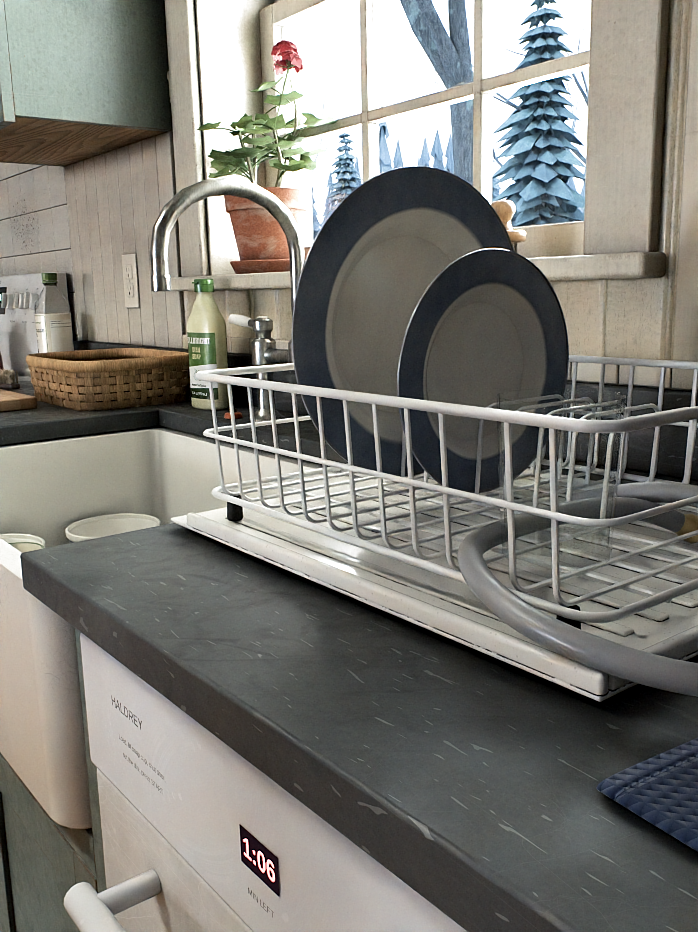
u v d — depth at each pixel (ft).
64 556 2.278
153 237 3.693
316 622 1.783
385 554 1.856
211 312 4.922
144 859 2.130
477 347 2.302
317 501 2.664
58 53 5.091
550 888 0.984
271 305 4.976
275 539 2.268
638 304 3.114
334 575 1.897
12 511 4.654
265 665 1.585
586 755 1.258
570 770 1.220
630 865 1.020
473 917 1.044
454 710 1.400
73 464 4.825
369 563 2.024
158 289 3.715
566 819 1.109
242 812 1.645
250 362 5.092
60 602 2.108
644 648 1.539
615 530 2.245
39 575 2.210
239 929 1.757
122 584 2.047
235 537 2.223
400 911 1.282
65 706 2.469
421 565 1.768
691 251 2.894
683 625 1.638
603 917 0.938
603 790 1.144
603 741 1.295
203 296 4.946
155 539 2.414
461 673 1.533
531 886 0.988
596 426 1.376
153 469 5.118
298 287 2.200
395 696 1.452
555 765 1.234
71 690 2.459
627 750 1.269
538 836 1.077
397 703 1.428
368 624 1.766
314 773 1.286
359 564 2.019
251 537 2.174
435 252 2.532
